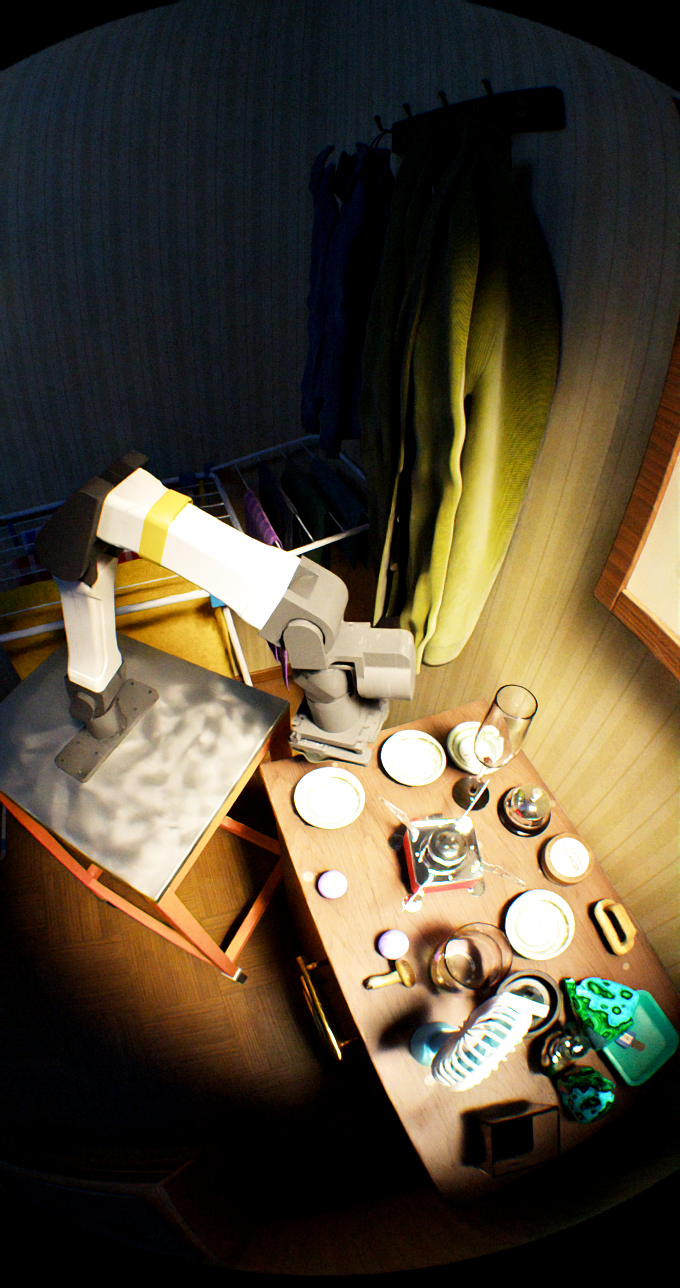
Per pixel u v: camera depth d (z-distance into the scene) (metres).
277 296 1.026
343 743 0.536
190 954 1.128
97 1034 0.910
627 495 0.448
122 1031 0.931
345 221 0.578
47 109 0.460
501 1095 0.354
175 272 0.906
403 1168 0.656
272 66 0.558
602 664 0.540
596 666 0.551
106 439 1.119
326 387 0.745
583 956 0.479
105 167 0.659
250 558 0.426
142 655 0.847
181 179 0.747
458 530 0.580
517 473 0.578
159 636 1.035
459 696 0.906
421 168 0.364
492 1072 0.380
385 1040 0.422
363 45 0.438
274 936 1.185
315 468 1.130
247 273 0.963
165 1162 0.537
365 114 0.587
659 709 0.461
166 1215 0.278
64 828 0.589
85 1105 0.730
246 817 1.466
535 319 0.452
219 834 1.417
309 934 0.800
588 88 0.201
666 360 0.344
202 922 1.202
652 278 0.314
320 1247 0.289
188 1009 1.007
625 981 0.441
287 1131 0.756
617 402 0.422
